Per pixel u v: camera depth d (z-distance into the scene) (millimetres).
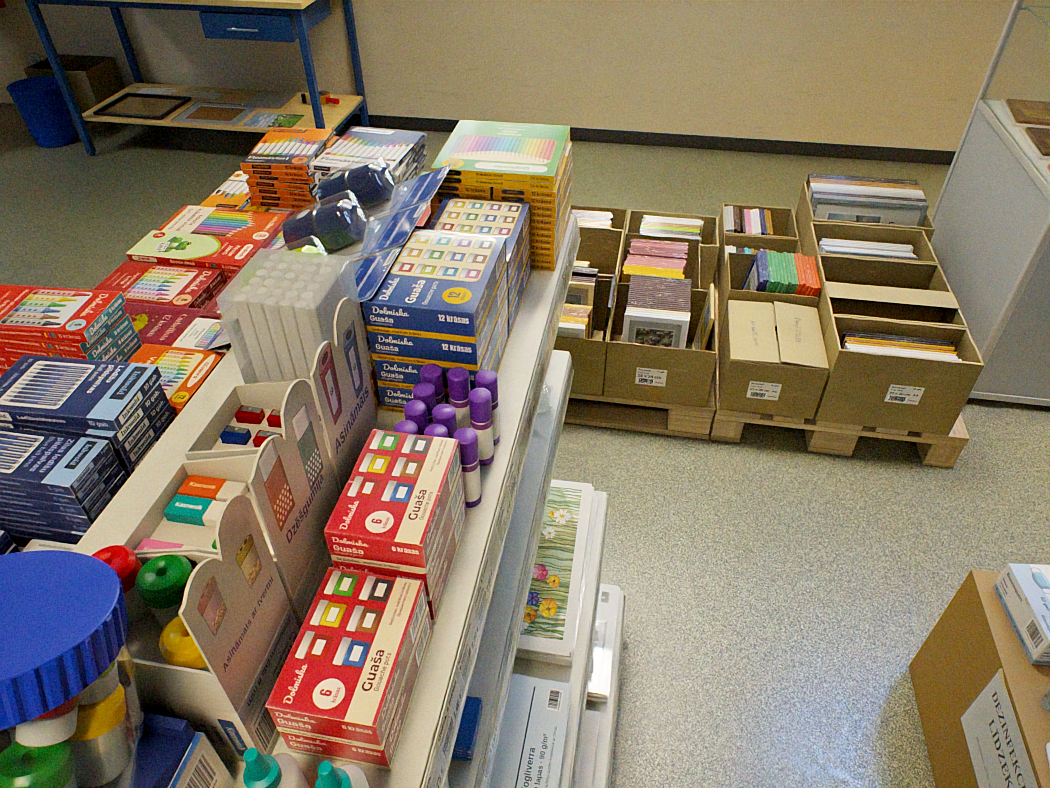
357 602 613
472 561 740
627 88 4333
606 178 4179
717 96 4272
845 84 4111
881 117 4188
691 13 4019
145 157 4436
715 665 1966
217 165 4344
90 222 3831
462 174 1071
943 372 2257
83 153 4486
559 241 1172
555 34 4211
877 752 1794
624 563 2213
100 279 3418
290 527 586
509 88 4455
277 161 1180
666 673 1950
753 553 2237
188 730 516
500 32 4257
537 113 4523
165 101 4522
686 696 1903
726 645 2010
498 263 881
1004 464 2506
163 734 519
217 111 4384
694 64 4183
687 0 3982
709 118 4360
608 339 2424
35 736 421
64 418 719
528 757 1215
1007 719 1461
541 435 1303
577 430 2644
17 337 814
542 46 4266
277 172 1183
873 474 2475
